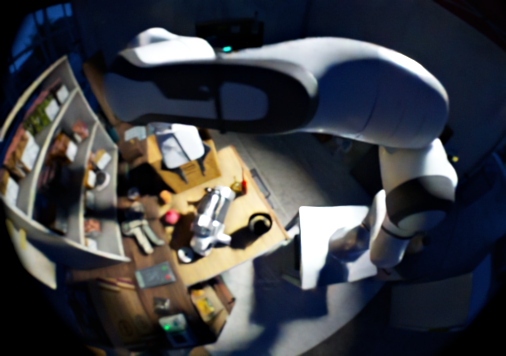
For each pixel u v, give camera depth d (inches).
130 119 5.63
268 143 72.05
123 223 16.96
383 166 7.86
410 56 45.40
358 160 69.85
